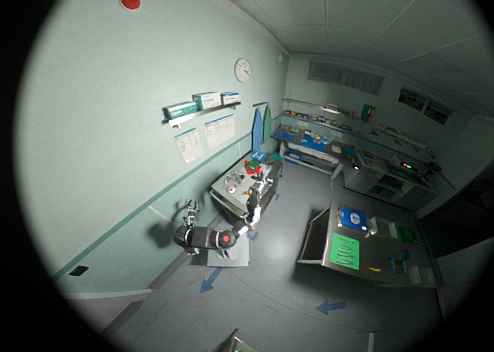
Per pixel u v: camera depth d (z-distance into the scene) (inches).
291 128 103.76
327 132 89.35
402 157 55.56
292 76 82.05
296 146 79.93
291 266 35.90
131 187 15.15
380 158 67.84
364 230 23.05
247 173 48.33
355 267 15.75
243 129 55.51
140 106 14.55
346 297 17.60
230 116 43.40
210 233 17.53
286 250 43.51
